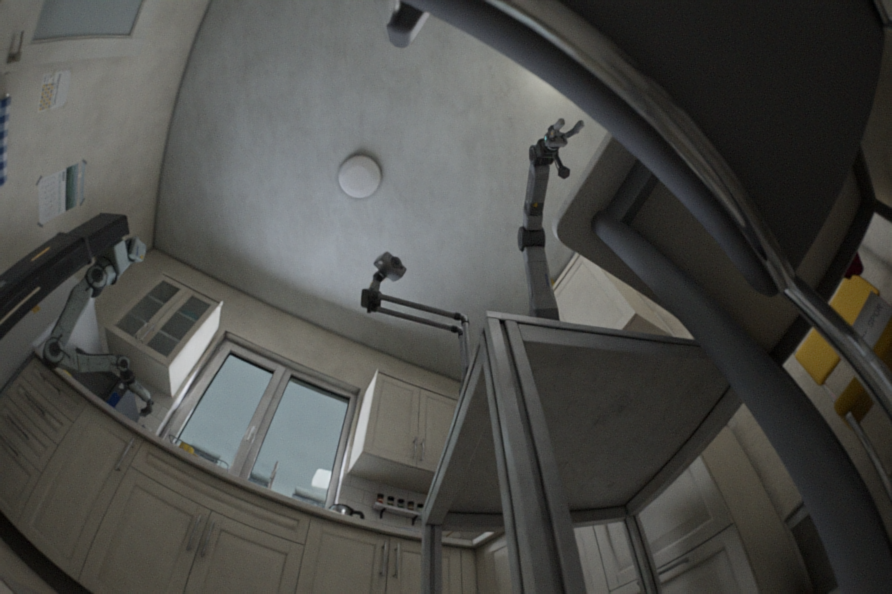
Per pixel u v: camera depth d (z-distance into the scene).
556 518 0.216
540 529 0.208
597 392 0.519
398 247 2.682
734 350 0.199
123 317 1.626
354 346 3.082
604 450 0.608
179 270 2.607
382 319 3.017
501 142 2.283
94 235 0.920
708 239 0.476
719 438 0.875
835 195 0.149
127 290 2.095
